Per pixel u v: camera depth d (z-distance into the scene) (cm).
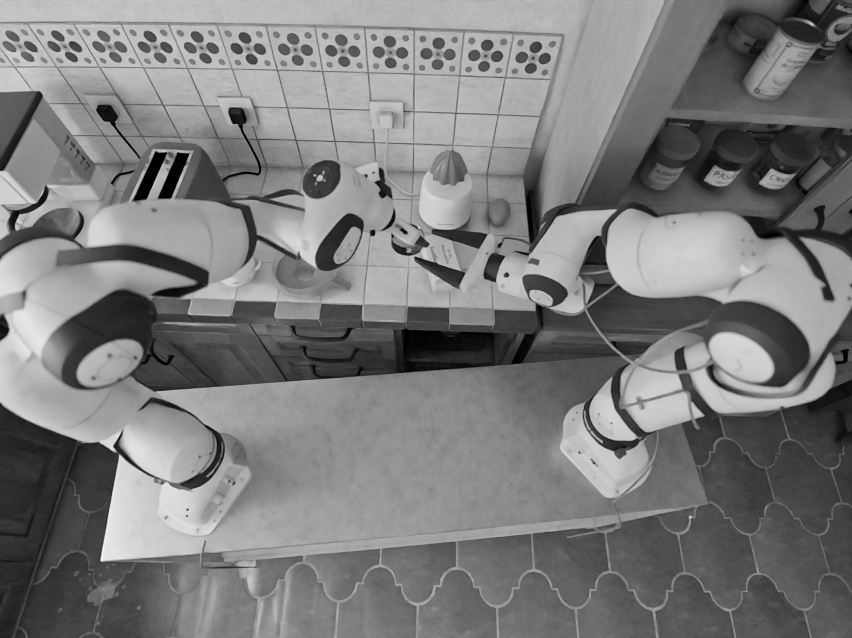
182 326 131.1
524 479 108.5
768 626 162.9
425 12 98.7
